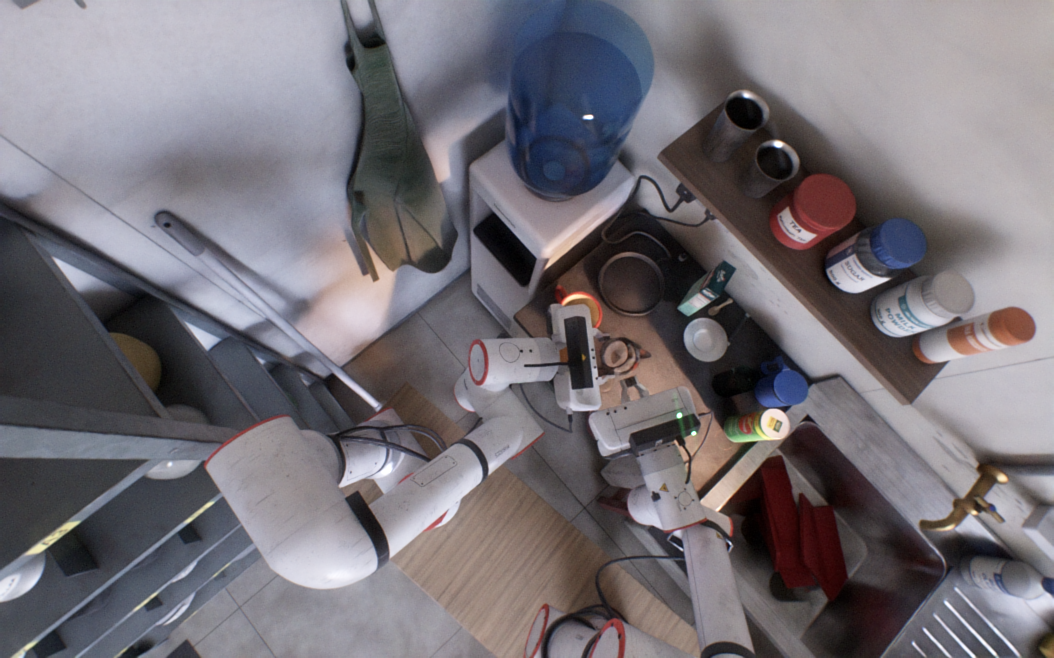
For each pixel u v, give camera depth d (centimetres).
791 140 94.7
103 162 70.9
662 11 98.3
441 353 215.1
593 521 203.8
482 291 204.1
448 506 76.7
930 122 75.0
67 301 63.7
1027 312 74.0
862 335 88.5
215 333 123.2
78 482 58.9
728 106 87.7
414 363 213.1
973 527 122.4
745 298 135.9
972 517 120.4
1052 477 98.0
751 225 91.9
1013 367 89.6
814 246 92.0
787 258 90.9
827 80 82.6
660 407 95.5
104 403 61.2
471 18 99.5
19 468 58.7
